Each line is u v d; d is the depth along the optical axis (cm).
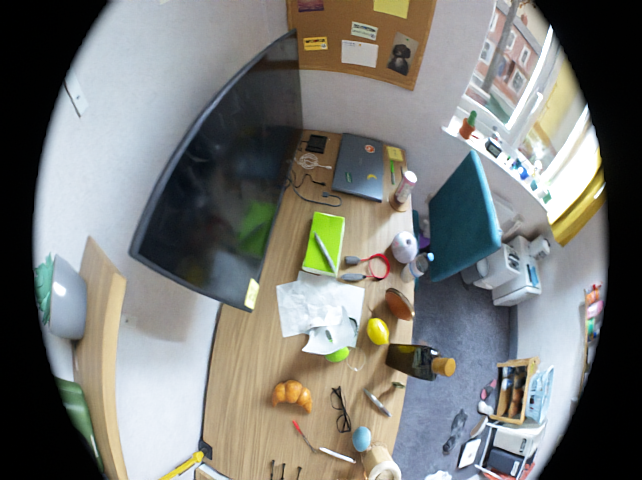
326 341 48.1
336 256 57.7
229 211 24.4
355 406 44.3
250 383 46.5
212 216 20.4
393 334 52.2
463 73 41.2
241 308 32.2
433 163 86.1
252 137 26.7
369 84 63.3
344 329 51.0
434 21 30.9
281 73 30.6
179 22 14.5
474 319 117.1
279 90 32.1
